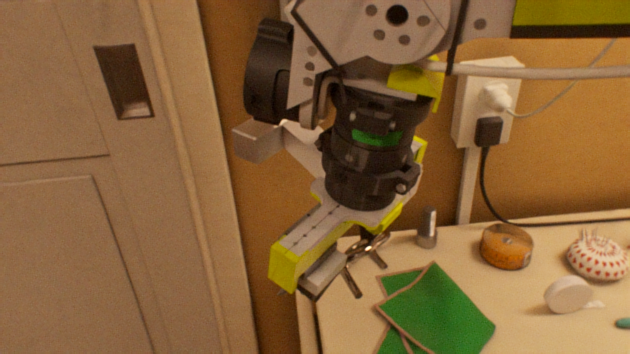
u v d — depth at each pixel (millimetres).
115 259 882
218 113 676
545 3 258
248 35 623
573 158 789
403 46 286
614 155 794
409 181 354
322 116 344
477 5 270
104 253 871
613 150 788
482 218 839
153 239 865
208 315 985
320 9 286
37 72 687
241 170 732
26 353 979
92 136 746
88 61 685
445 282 696
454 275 726
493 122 676
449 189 796
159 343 1021
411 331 644
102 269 891
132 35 671
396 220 821
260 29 332
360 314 677
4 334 945
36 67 683
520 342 638
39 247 848
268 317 915
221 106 672
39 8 644
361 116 313
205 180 719
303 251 339
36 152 751
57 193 795
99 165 781
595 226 799
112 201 821
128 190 804
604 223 804
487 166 779
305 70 309
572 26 262
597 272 696
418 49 285
